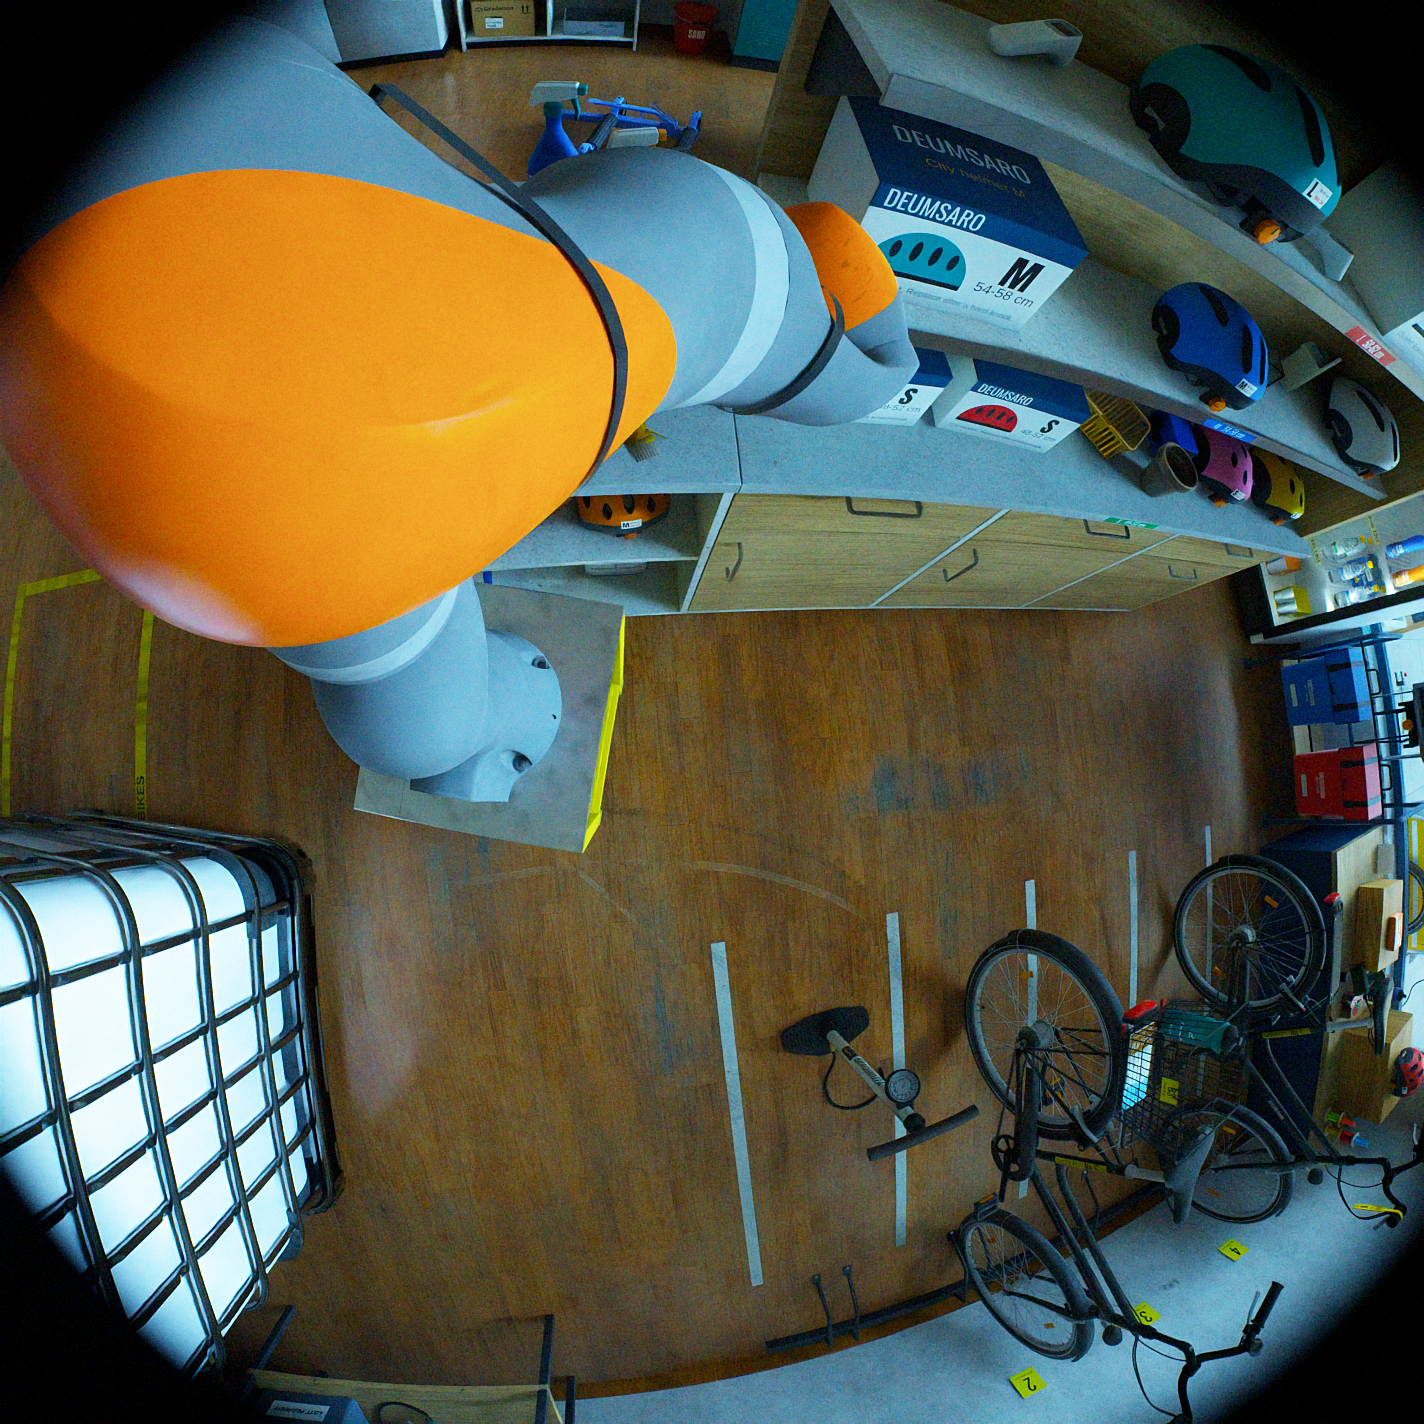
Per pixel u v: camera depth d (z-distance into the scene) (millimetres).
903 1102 1051
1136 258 687
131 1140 547
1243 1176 1635
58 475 58
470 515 114
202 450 65
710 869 1611
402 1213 1255
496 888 1488
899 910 1703
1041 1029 1386
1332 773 1681
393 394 83
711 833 1626
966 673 1855
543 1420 859
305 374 70
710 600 1503
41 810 1157
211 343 59
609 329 127
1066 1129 1215
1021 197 461
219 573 81
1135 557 1321
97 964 564
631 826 1585
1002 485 930
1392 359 464
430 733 439
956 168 446
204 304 56
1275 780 2182
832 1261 1488
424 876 1451
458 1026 1406
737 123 2104
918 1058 1650
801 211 293
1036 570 1420
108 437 56
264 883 1160
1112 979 1835
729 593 1459
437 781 665
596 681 871
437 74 1837
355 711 404
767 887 1635
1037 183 477
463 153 94
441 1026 1395
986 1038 1704
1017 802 1834
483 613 849
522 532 148
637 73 2062
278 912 1259
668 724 1643
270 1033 1069
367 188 71
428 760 458
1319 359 726
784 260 219
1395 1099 1372
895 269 536
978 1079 1679
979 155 463
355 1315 1128
